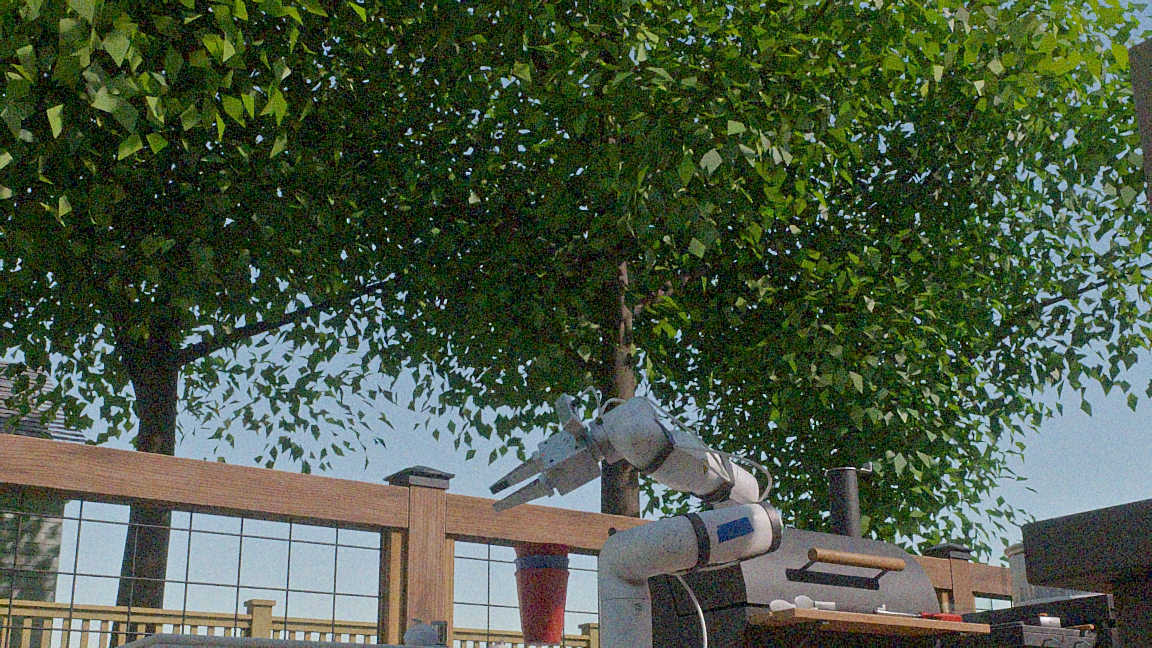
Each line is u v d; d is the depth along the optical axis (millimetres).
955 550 3724
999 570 3842
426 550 2655
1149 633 943
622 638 1872
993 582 3811
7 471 2192
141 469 2333
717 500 2051
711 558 1876
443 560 2674
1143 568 913
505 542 2822
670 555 1834
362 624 7435
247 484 2451
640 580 1924
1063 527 965
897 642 2614
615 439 1958
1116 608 968
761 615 2331
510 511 2808
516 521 2812
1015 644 2817
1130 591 960
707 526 1875
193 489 2384
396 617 2595
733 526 1899
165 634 1596
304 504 2514
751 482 2069
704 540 1860
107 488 2288
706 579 2473
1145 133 1117
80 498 2312
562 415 1964
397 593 2609
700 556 1857
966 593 3717
